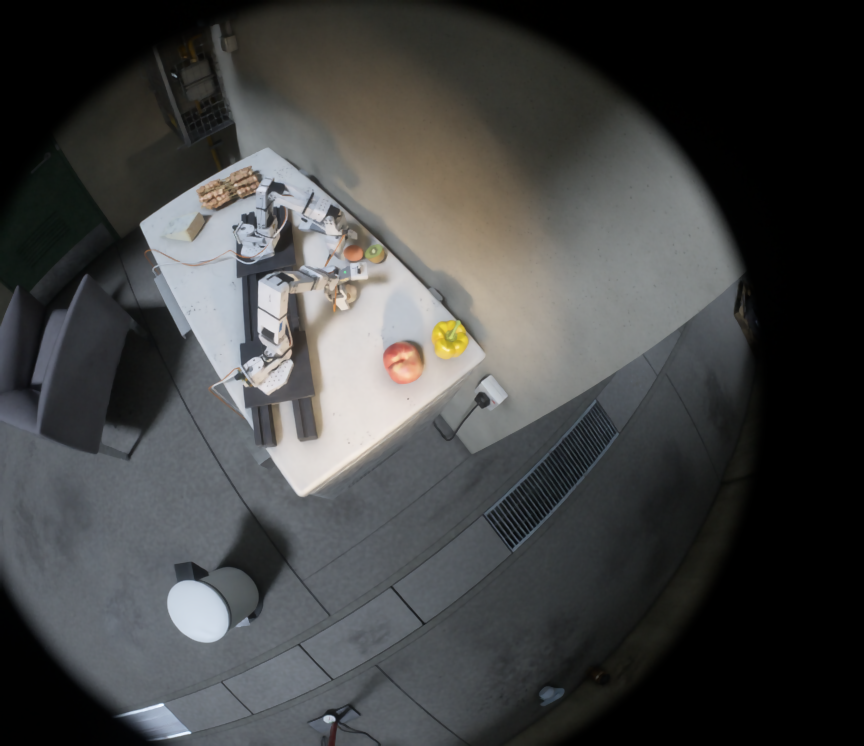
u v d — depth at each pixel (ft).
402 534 5.209
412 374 2.678
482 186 2.066
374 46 1.661
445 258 3.028
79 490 5.309
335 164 3.401
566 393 2.666
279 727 4.135
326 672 4.599
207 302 3.123
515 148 1.604
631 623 4.461
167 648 4.537
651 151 0.886
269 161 3.690
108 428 5.658
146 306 6.350
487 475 5.437
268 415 2.690
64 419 3.723
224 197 3.335
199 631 3.484
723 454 5.319
